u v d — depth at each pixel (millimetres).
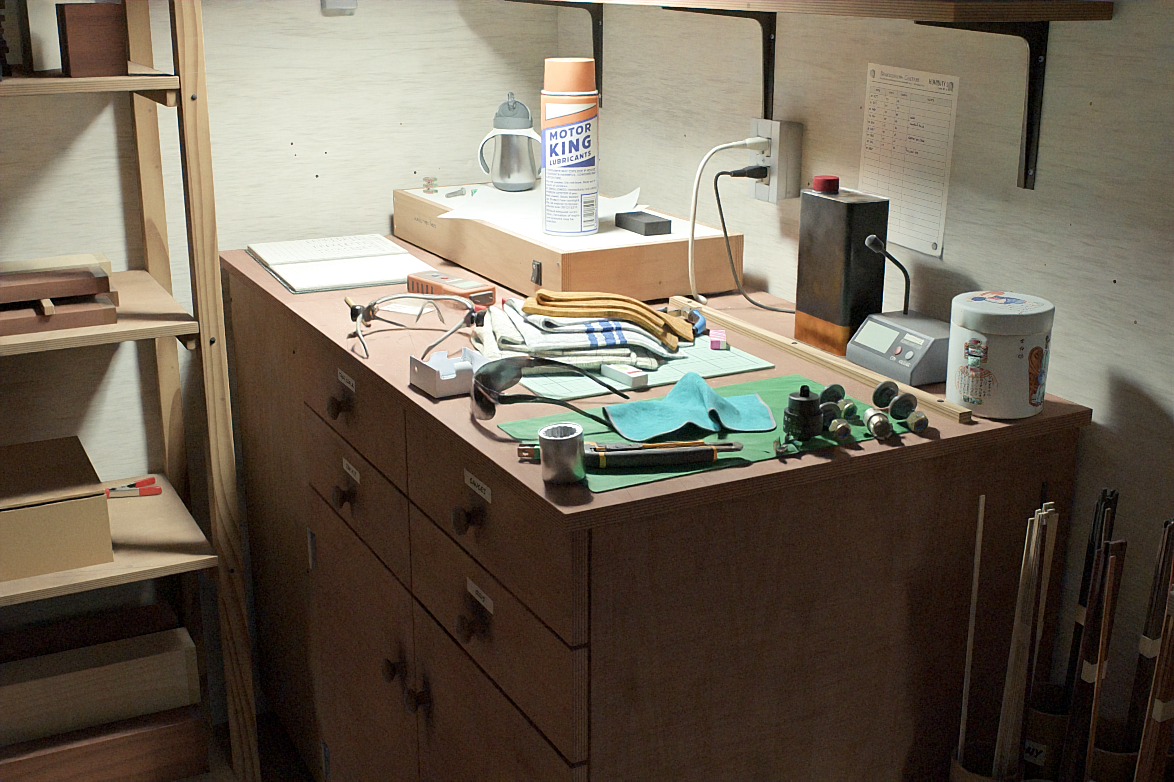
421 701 1651
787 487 1314
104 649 2150
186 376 2357
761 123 1904
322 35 2309
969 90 1604
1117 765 1360
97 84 1780
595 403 1506
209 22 2218
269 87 2291
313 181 2370
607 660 1288
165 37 2192
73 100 2153
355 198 2414
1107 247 1455
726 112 2060
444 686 1601
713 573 1320
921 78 1671
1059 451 1505
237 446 2434
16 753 2042
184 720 2138
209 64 2236
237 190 2313
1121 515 1488
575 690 1282
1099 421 1498
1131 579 1487
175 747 2137
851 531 1390
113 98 2180
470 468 1430
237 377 2353
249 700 2122
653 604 1295
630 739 1327
